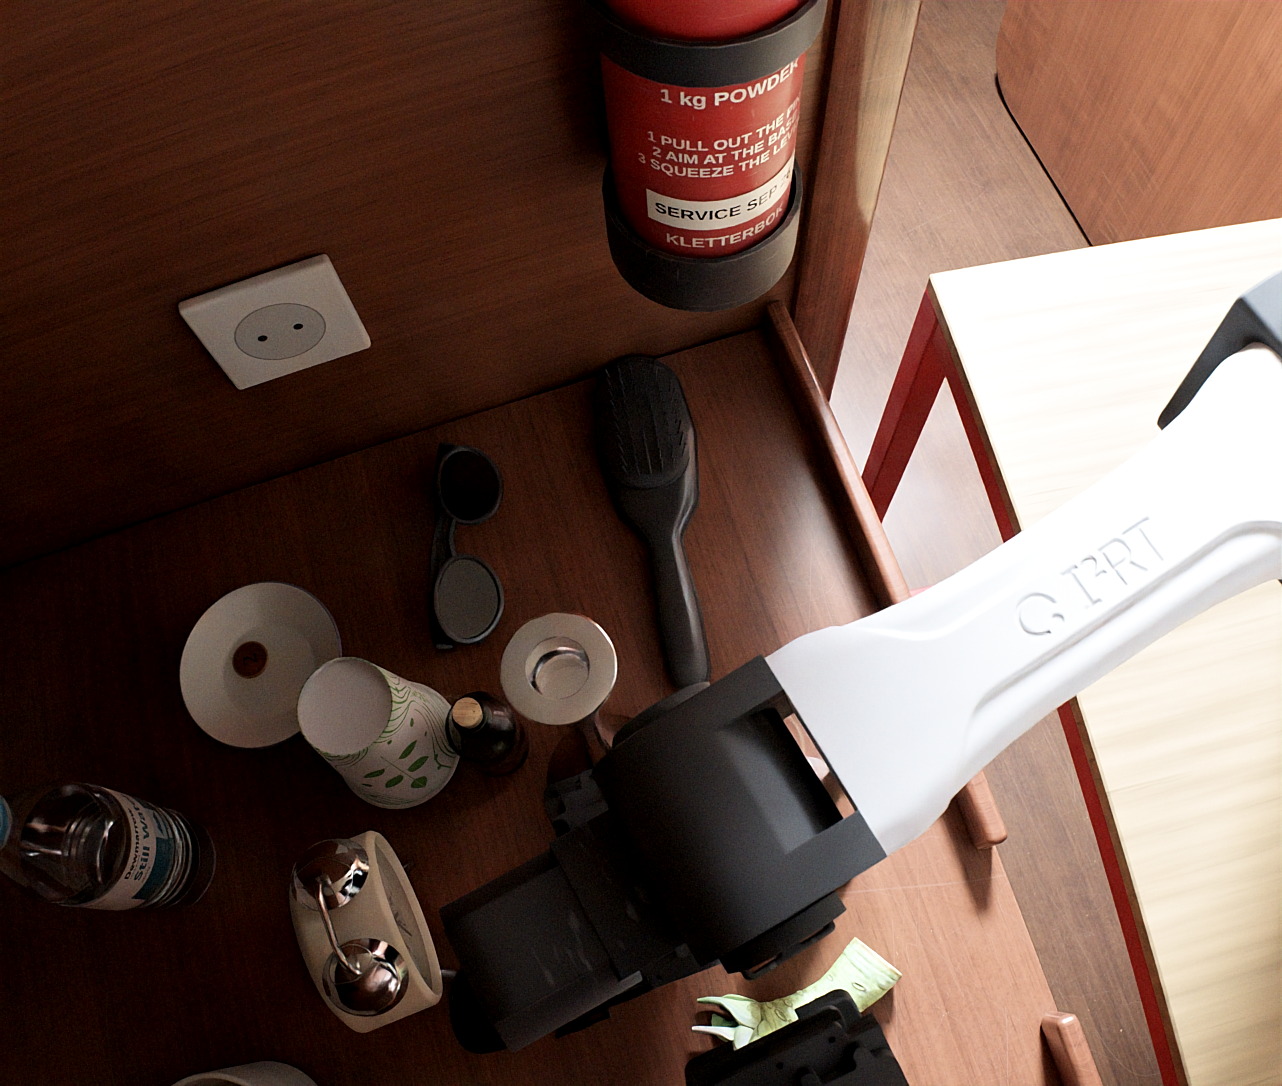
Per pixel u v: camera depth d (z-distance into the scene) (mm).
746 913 279
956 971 577
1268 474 278
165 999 597
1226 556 277
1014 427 655
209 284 524
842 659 291
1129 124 1503
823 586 661
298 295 540
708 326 714
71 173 428
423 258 561
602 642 377
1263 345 289
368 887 507
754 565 669
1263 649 595
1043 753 1454
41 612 689
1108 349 671
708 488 689
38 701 667
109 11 365
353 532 694
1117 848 572
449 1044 581
